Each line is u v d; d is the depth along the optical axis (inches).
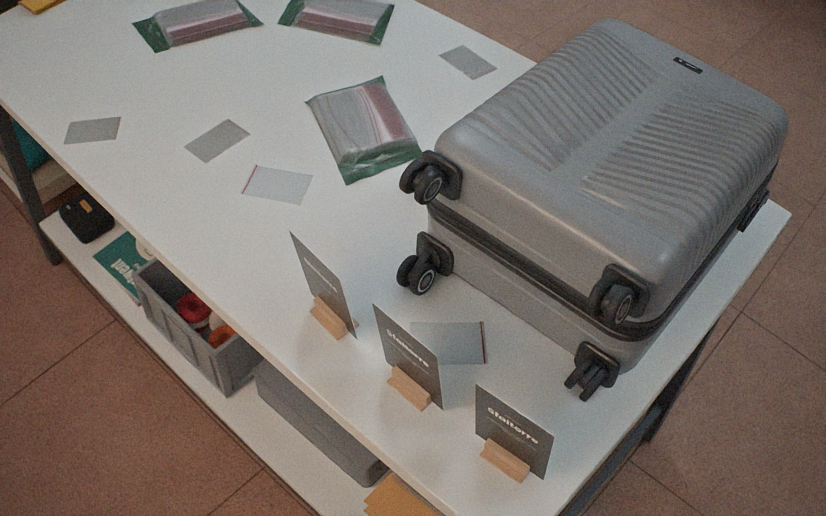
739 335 80.47
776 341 80.06
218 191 49.62
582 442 39.16
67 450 69.91
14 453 69.31
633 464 70.91
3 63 59.01
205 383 66.97
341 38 60.70
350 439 60.14
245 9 62.60
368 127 52.89
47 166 86.15
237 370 65.09
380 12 62.18
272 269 45.69
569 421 39.91
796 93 109.21
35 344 77.27
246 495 68.13
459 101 55.93
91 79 57.25
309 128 53.63
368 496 57.08
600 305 34.68
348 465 60.59
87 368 75.74
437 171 38.24
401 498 57.01
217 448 70.93
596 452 38.80
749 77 110.85
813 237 90.12
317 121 54.12
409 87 56.81
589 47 45.21
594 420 39.97
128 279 72.83
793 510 67.67
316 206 48.95
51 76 57.63
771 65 113.52
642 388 41.23
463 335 43.14
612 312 33.50
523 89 42.26
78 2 64.79
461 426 39.62
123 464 69.39
